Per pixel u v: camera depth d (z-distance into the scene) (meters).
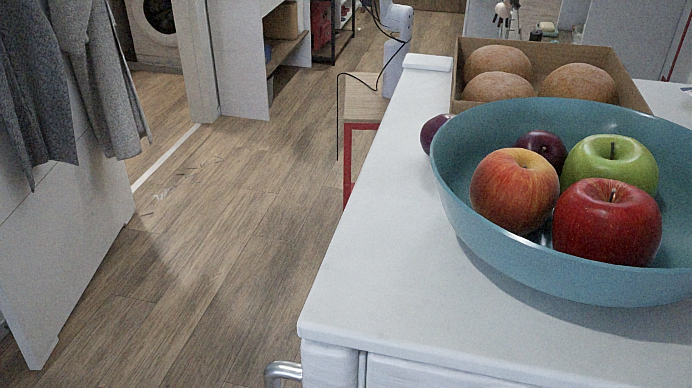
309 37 3.979
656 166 0.445
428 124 0.564
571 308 0.408
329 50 4.240
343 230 0.483
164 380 1.821
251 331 1.997
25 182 1.725
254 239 2.432
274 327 2.014
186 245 2.395
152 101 3.599
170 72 3.981
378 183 0.545
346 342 0.391
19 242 1.702
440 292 0.420
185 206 2.634
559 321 0.397
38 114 1.715
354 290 0.421
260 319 2.045
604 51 0.735
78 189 2.053
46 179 1.841
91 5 1.820
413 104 0.696
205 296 2.141
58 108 1.698
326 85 3.835
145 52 3.992
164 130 3.269
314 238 2.441
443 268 0.443
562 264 0.347
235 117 3.417
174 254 2.345
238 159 2.998
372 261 0.449
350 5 5.295
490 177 0.436
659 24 1.492
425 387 0.396
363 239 0.473
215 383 1.813
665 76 1.523
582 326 0.393
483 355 0.372
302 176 2.861
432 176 0.556
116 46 1.991
